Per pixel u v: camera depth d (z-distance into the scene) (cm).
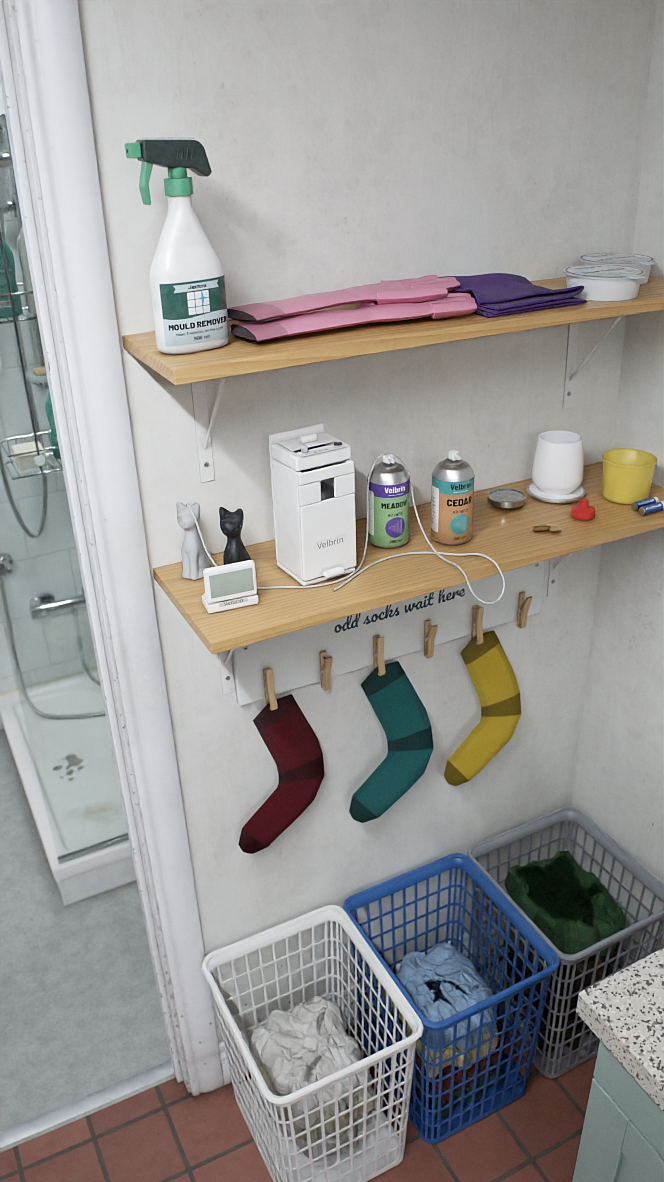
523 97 135.3
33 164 109.5
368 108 125.4
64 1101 192.0
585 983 188.0
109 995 215.9
